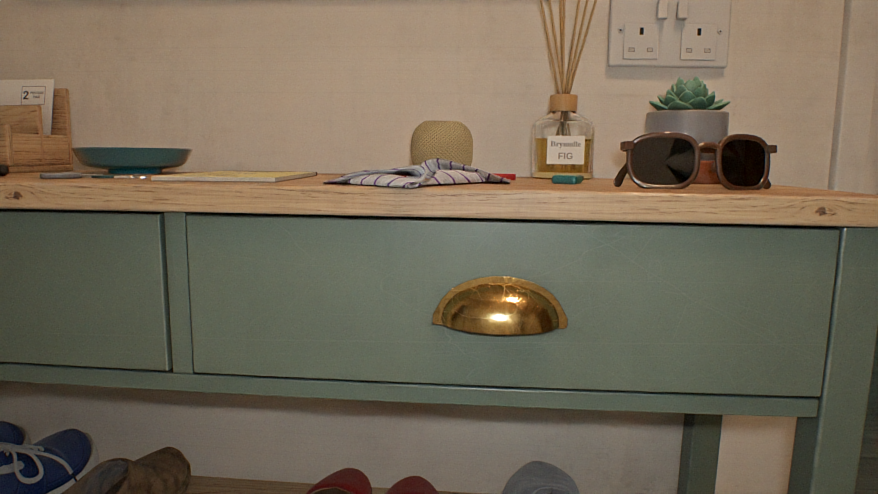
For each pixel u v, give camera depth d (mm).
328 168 782
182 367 492
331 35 757
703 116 584
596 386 463
